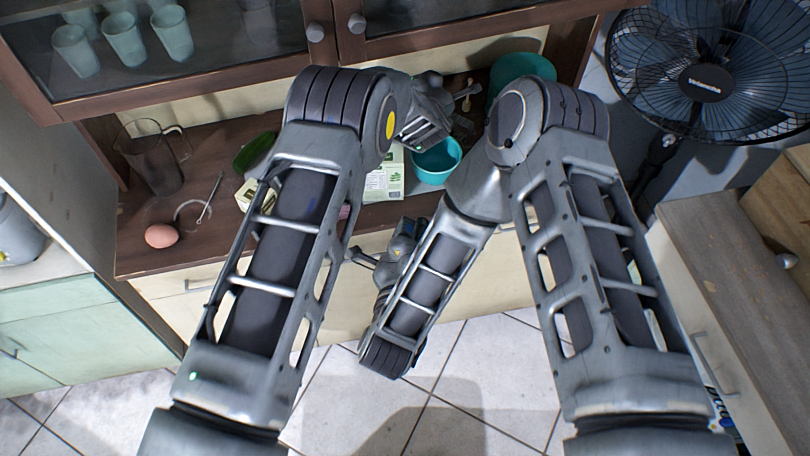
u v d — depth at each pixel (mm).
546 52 1522
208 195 1457
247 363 489
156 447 479
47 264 1441
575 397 494
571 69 1399
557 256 572
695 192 1875
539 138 616
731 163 1685
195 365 500
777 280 1162
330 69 626
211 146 1543
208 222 1413
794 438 1012
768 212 1181
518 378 1951
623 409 453
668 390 451
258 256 556
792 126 1445
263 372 484
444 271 818
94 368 1909
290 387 523
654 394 450
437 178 1322
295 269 545
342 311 1754
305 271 523
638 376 458
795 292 1145
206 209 1435
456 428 1892
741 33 1088
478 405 1921
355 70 620
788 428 1021
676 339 513
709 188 1803
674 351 512
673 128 1457
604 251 548
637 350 473
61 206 1312
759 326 1119
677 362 482
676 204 1279
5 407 2127
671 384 454
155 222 1433
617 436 444
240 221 1403
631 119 1897
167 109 1521
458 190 754
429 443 1878
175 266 1363
